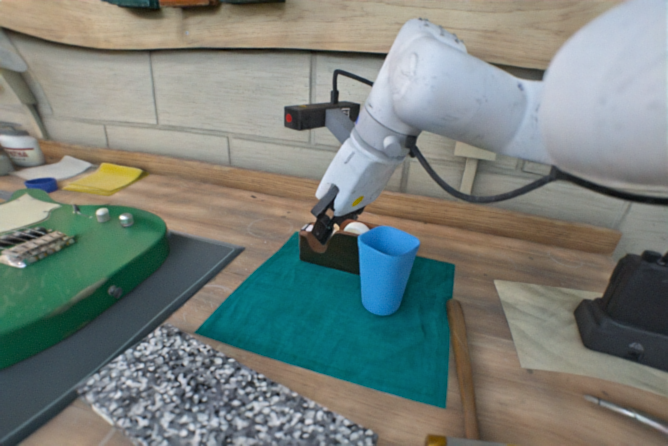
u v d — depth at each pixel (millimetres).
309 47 619
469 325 437
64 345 365
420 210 687
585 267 570
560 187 612
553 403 333
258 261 545
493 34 519
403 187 714
